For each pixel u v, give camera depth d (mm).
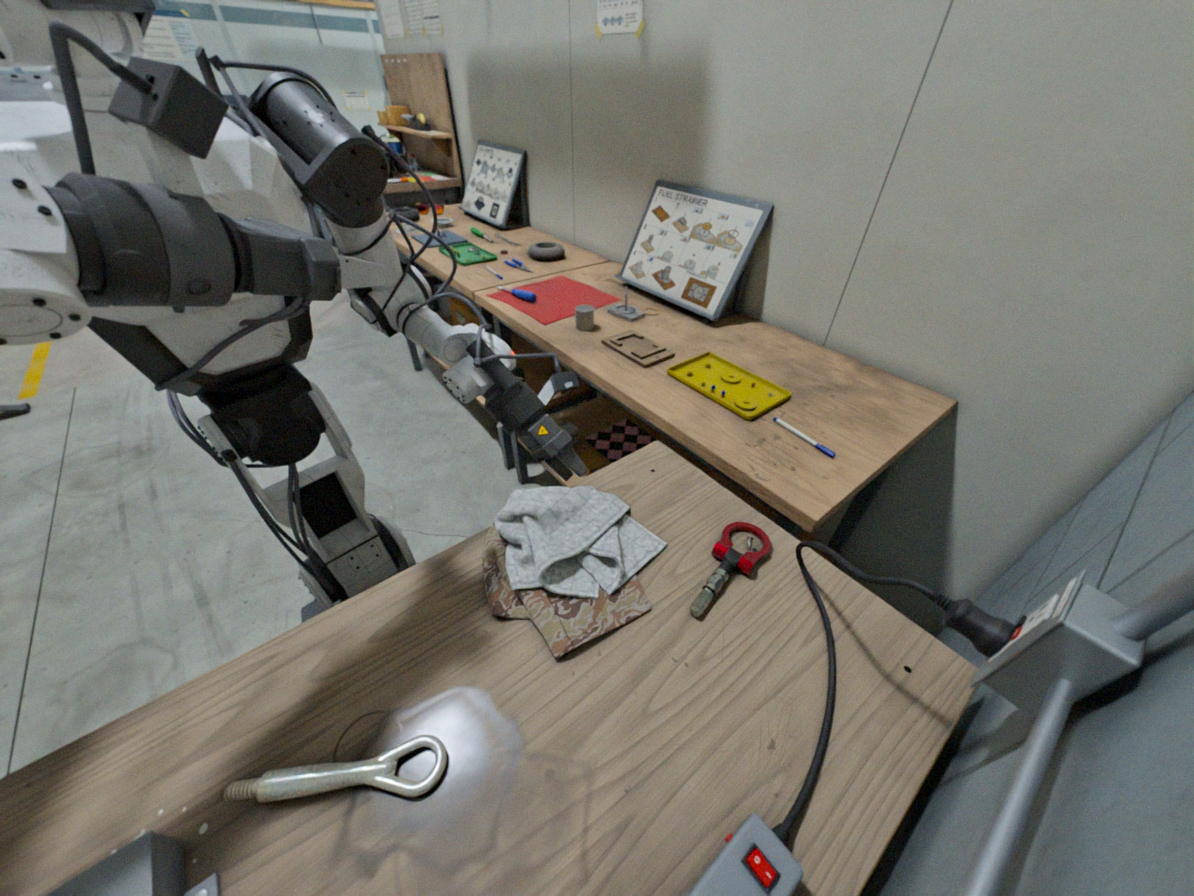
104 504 1888
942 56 844
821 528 1515
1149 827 214
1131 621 300
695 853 403
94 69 412
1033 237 845
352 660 528
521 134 1941
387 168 628
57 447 2159
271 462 738
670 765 455
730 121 1207
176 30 3578
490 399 766
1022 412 963
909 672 534
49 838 399
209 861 391
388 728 474
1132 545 495
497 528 638
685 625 573
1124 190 740
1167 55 661
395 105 2730
